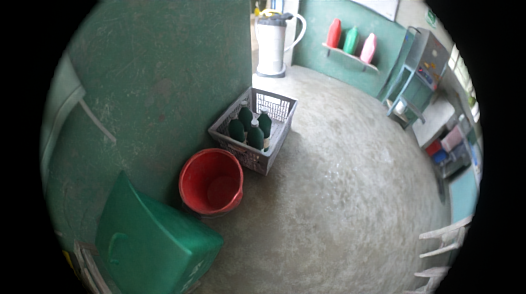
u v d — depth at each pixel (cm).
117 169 20.8
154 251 13.2
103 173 16.0
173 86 31.1
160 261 12.4
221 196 60.7
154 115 29.2
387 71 83.2
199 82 40.3
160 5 9.8
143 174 31.0
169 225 22.3
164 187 42.2
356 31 66.4
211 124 58.6
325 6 64.6
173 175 45.8
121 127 19.7
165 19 14.6
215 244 36.7
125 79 15.6
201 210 37.6
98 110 11.4
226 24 33.6
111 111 15.2
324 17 77.5
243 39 47.5
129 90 18.1
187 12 18.1
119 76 13.5
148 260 11.8
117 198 17.0
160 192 40.5
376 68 83.5
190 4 16.4
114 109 15.9
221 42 38.0
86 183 9.9
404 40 36.0
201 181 56.4
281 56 108.1
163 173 40.1
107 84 11.3
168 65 25.5
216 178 65.6
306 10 78.9
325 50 112.7
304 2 70.4
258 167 63.4
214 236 41.1
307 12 80.8
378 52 74.2
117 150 20.0
